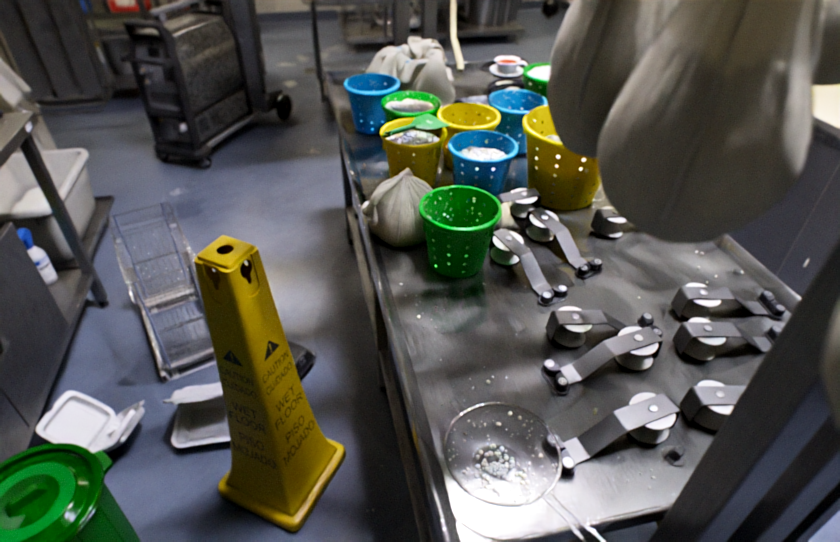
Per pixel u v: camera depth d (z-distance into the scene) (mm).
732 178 409
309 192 3178
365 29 5444
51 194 2013
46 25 2784
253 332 1257
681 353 1058
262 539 1586
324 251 2716
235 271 1148
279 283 2516
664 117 414
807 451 669
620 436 876
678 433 932
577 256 1305
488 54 5294
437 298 1200
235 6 3461
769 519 744
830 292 484
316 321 2316
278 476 1538
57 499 1263
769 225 2052
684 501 735
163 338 2232
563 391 989
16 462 1348
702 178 412
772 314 1154
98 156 3535
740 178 409
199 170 3388
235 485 1653
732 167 406
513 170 1660
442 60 1986
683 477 868
